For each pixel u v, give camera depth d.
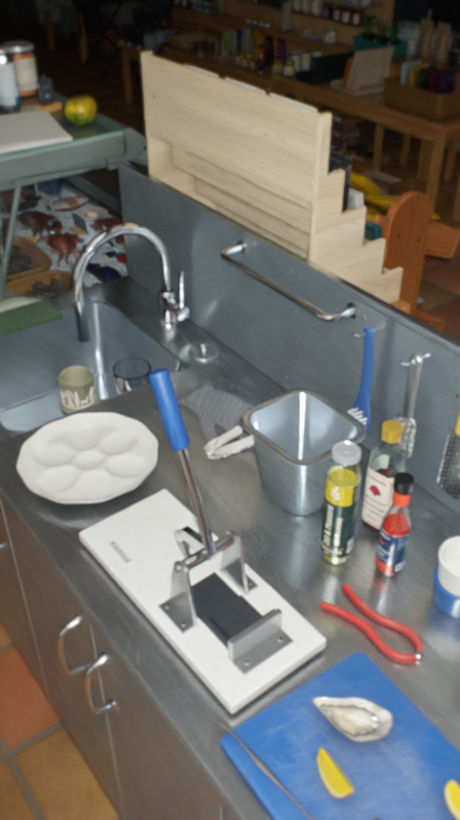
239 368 1.687
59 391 1.970
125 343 1.912
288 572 1.223
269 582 1.206
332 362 1.456
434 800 0.922
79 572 1.224
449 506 1.334
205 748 0.989
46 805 1.832
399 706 1.022
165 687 1.059
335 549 1.207
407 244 1.911
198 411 1.556
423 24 4.632
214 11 5.841
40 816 1.814
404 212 1.844
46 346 1.903
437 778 0.944
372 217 2.034
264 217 1.777
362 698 1.031
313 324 1.462
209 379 1.654
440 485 1.272
